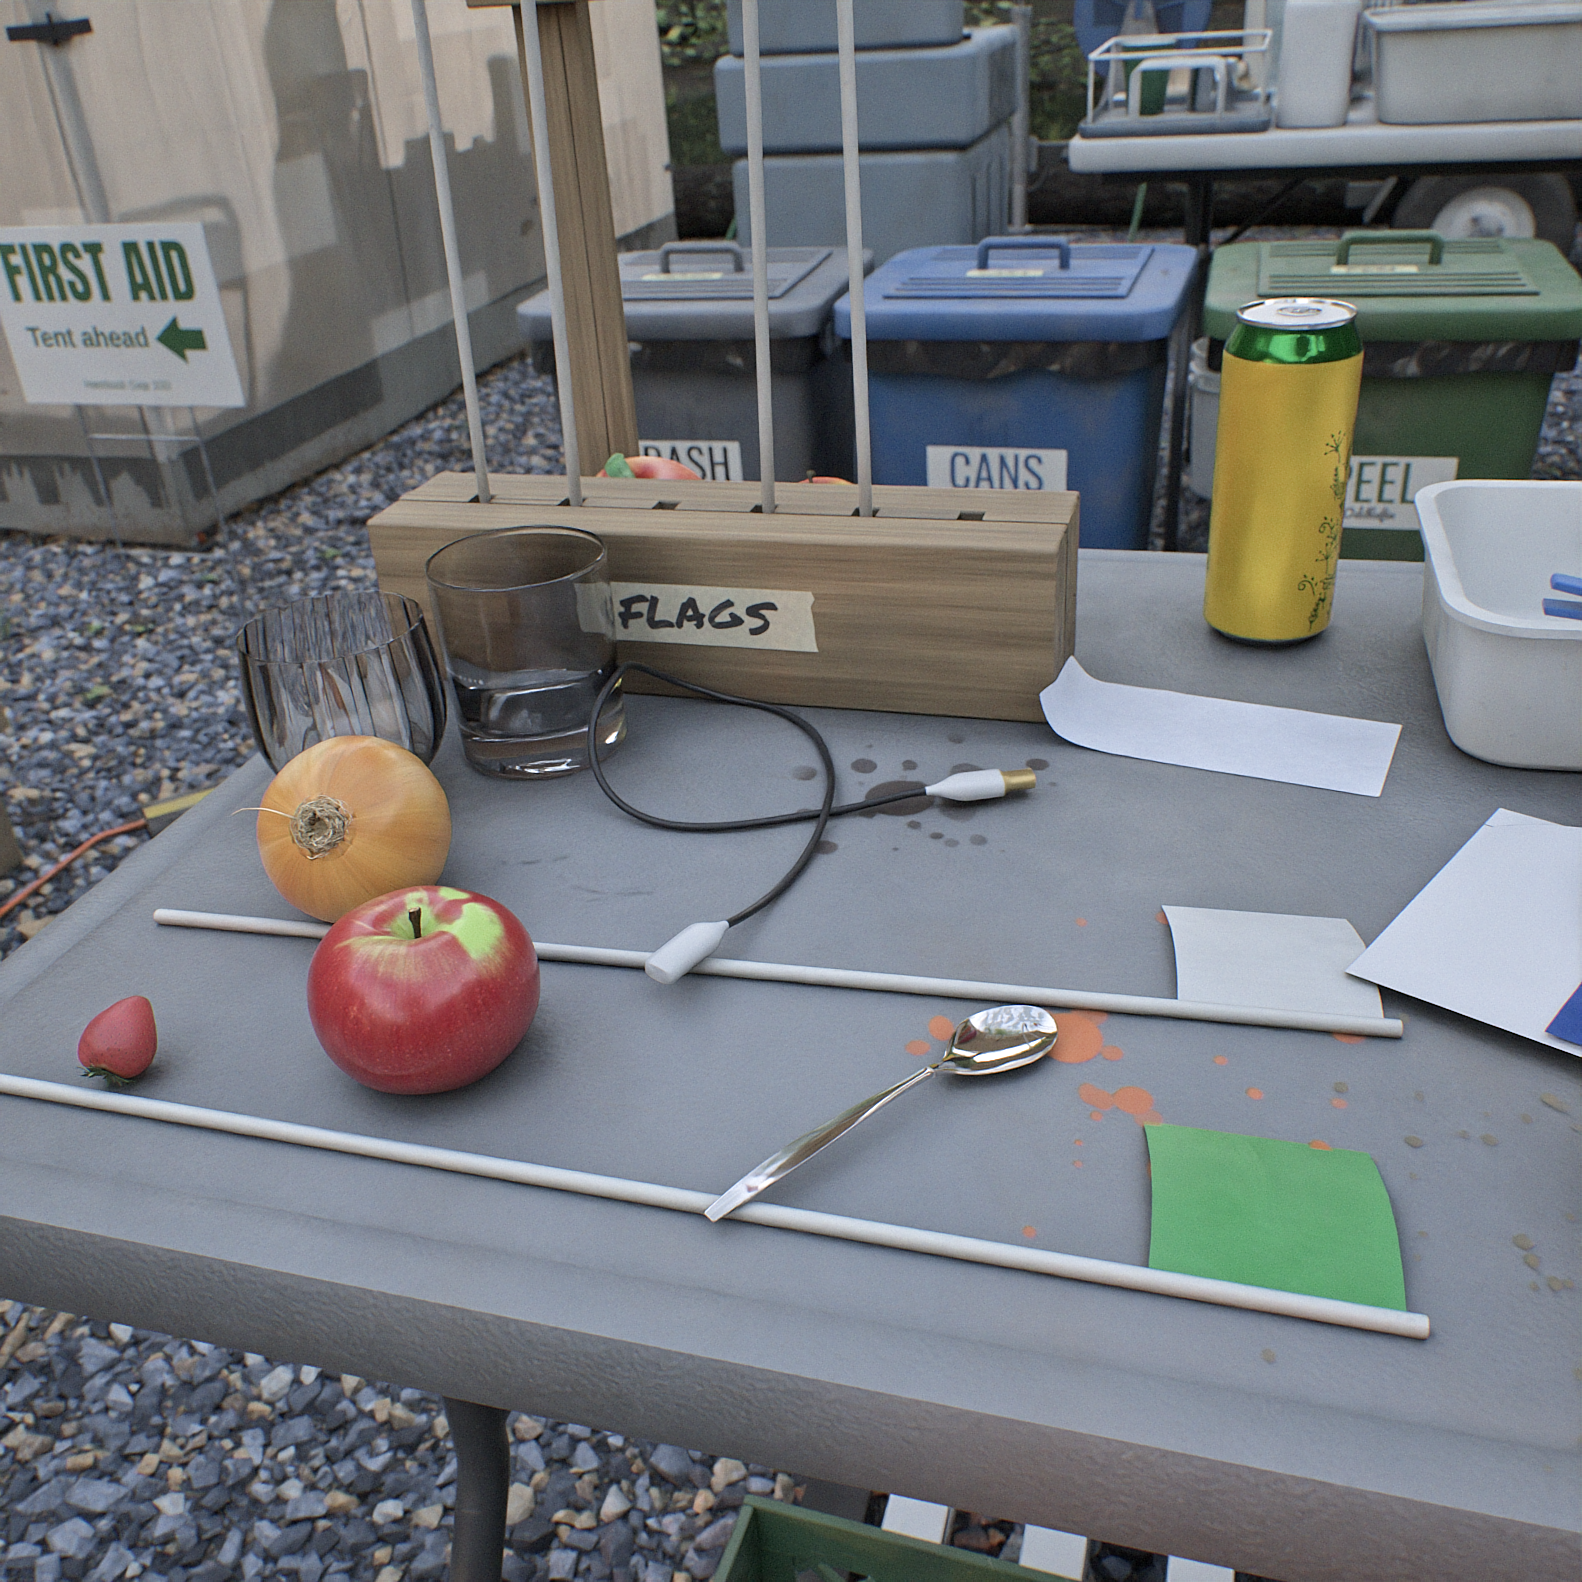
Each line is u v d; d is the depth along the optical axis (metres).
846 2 0.589
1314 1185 0.431
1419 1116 0.459
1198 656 0.751
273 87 3.339
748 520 0.714
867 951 0.552
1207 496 3.131
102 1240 0.455
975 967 0.540
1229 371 0.704
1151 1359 0.389
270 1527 1.202
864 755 0.684
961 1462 0.389
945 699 0.706
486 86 4.189
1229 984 0.515
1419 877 0.570
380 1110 0.493
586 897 0.596
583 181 0.839
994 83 2.819
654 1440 0.423
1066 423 2.114
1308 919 0.550
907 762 0.675
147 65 2.980
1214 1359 0.387
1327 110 2.404
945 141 2.700
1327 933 0.538
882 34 2.647
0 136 2.892
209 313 2.550
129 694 2.637
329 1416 1.289
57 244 2.569
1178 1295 0.404
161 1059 0.524
